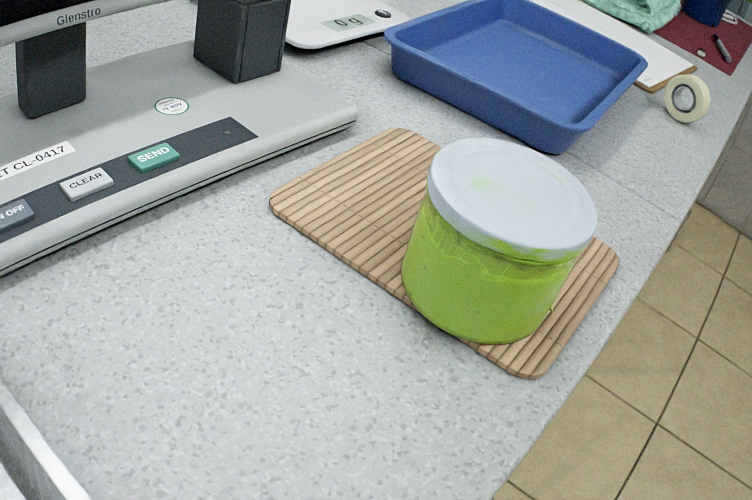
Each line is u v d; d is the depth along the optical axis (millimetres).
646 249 485
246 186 444
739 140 2231
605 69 753
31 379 293
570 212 348
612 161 583
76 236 359
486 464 313
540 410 346
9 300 326
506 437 328
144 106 455
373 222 434
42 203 357
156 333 334
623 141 621
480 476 307
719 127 727
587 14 926
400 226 436
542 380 363
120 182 386
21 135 402
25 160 383
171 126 442
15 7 325
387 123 546
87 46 557
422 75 590
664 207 541
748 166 2245
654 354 1730
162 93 473
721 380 1696
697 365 1727
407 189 470
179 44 540
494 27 780
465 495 297
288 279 385
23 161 382
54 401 287
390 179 475
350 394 331
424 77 590
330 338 357
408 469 303
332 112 497
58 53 402
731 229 2363
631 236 494
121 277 358
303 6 666
